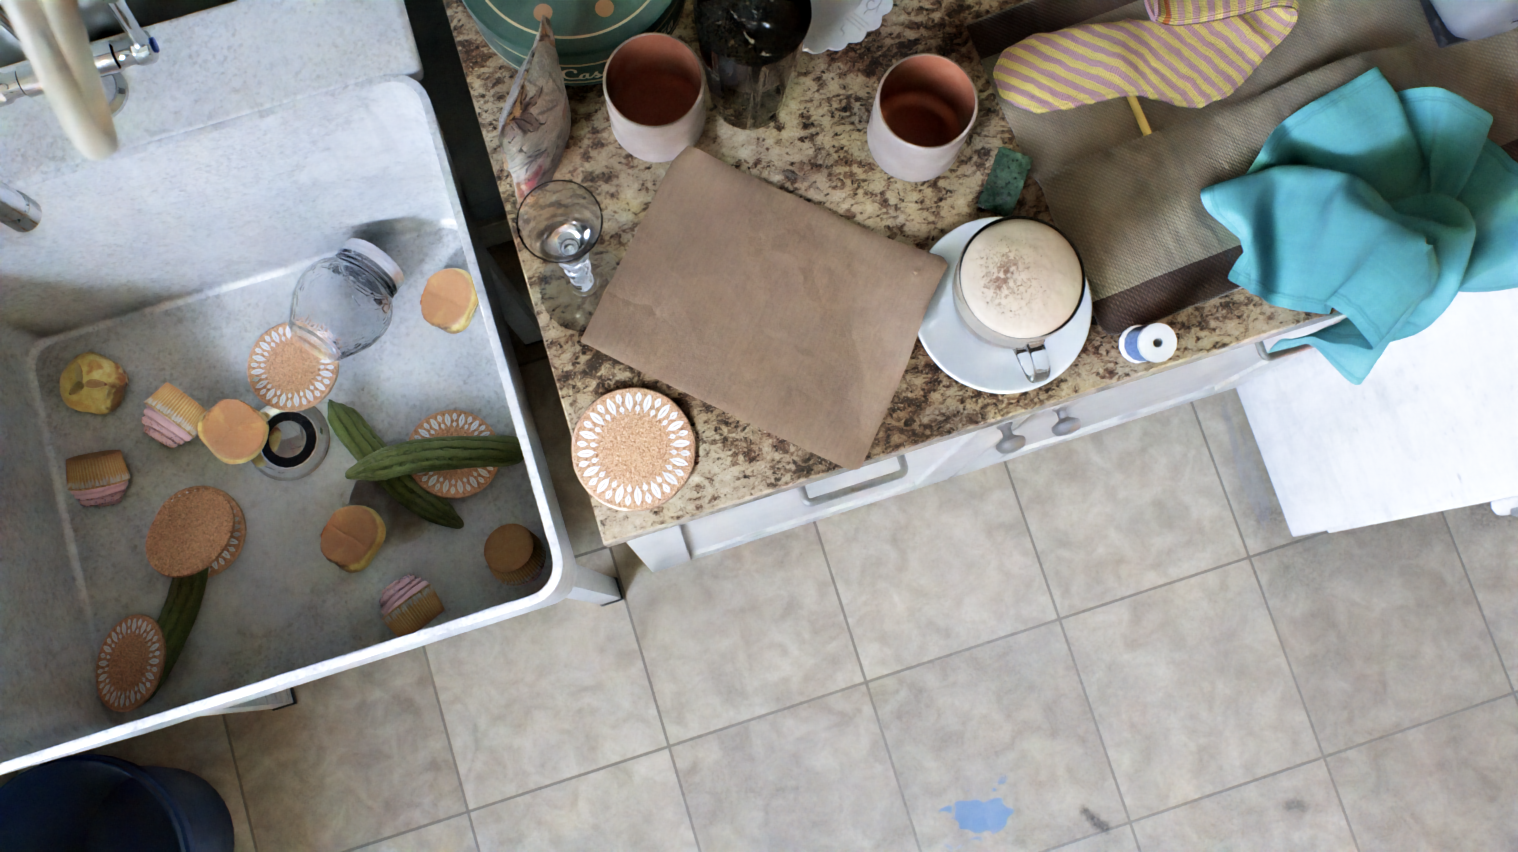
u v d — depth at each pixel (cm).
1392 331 105.7
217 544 137.0
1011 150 109.1
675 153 107.8
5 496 132.2
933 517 197.6
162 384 144.1
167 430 137.8
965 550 196.9
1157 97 110.5
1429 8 111.4
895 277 107.4
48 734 126.4
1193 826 190.6
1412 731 193.1
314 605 140.3
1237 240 108.3
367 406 143.9
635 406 106.0
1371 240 99.7
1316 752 192.4
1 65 121.8
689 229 108.8
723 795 190.7
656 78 110.7
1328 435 174.5
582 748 191.6
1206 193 107.8
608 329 107.0
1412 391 152.4
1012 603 195.6
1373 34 112.2
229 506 139.1
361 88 117.2
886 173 110.0
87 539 141.2
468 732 191.9
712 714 192.6
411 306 145.8
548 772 191.0
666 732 192.1
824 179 109.8
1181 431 200.1
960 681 193.7
